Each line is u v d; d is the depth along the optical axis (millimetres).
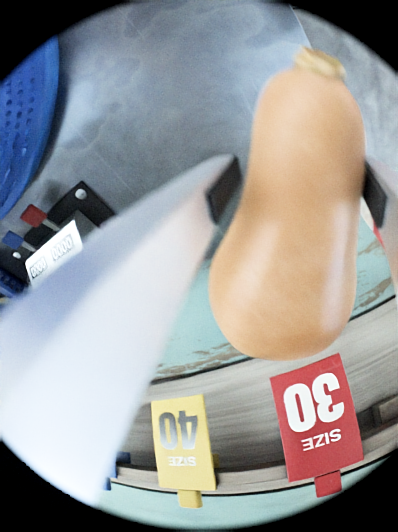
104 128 184
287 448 114
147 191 245
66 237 232
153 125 191
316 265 63
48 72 108
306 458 104
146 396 260
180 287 52
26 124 128
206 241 64
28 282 272
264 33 127
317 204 53
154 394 257
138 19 109
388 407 113
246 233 73
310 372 140
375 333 179
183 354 272
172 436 154
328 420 113
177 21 116
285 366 210
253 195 66
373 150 1036
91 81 146
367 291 205
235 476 119
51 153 189
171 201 53
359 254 230
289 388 140
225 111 188
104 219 259
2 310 381
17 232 251
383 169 51
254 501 133
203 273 327
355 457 87
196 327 285
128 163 217
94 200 238
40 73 105
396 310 177
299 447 111
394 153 1037
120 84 155
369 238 232
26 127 135
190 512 144
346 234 58
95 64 134
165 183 241
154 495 170
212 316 283
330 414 115
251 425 189
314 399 127
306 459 103
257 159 60
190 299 313
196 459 135
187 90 169
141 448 218
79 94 152
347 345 189
